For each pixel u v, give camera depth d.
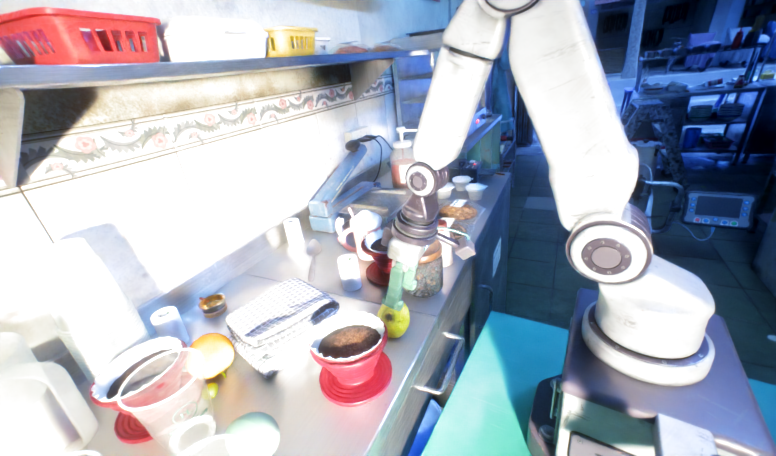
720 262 2.150
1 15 0.431
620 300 0.383
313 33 0.819
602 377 0.393
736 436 0.328
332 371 0.533
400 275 0.526
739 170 3.451
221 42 0.605
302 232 1.116
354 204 1.101
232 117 0.859
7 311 0.546
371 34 1.405
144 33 0.538
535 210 3.096
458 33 0.372
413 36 1.468
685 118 3.842
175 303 0.761
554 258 2.370
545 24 0.328
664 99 3.594
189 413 0.450
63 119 0.579
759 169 3.418
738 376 0.382
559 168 0.373
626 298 0.380
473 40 0.368
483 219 1.067
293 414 0.522
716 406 0.354
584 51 0.323
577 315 0.487
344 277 0.782
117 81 0.469
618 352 0.393
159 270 0.738
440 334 0.724
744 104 3.458
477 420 0.586
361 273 0.860
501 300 1.565
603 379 0.390
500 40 0.360
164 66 0.496
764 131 3.436
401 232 0.515
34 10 0.408
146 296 0.720
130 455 0.494
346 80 1.280
